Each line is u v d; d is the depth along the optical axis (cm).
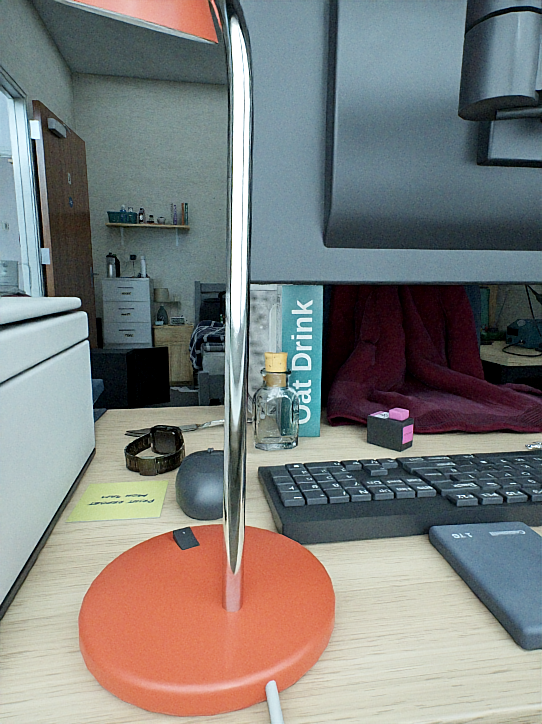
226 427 23.5
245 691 21.9
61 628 27.5
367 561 34.0
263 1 38.6
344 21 37.8
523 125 39.9
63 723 21.7
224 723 21.6
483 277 45.7
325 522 35.8
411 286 92.7
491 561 31.8
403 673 24.4
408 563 33.8
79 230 355.4
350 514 36.8
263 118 40.1
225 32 20.3
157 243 446.4
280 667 22.8
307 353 59.4
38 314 36.5
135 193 436.2
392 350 81.0
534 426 64.2
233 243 21.5
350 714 22.1
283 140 40.6
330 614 26.4
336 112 38.9
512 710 22.6
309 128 40.8
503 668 24.9
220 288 457.4
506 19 25.4
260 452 55.7
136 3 29.1
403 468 47.7
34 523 33.3
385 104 39.4
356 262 43.4
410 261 44.3
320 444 58.6
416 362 83.7
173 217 445.0
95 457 53.9
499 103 27.0
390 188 40.6
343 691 23.3
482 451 56.6
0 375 28.0
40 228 312.7
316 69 40.1
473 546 33.6
